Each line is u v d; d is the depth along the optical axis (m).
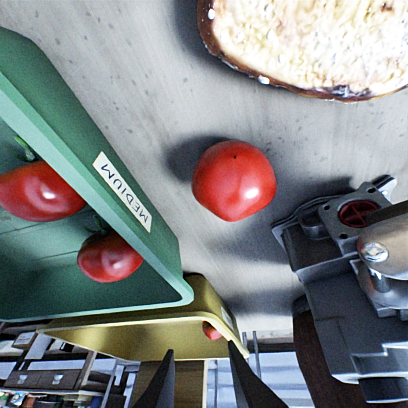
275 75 0.085
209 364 1.855
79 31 0.096
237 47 0.079
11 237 0.211
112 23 0.094
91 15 0.092
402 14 0.071
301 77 0.085
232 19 0.073
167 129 0.128
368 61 0.081
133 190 0.141
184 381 0.344
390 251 0.077
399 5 0.069
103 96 0.116
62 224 0.194
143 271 0.201
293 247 0.162
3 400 2.396
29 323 3.208
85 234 0.204
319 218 0.146
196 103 0.117
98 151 0.114
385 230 0.082
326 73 0.084
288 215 0.179
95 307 0.194
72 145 0.094
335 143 0.131
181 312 0.211
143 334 0.400
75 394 1.755
